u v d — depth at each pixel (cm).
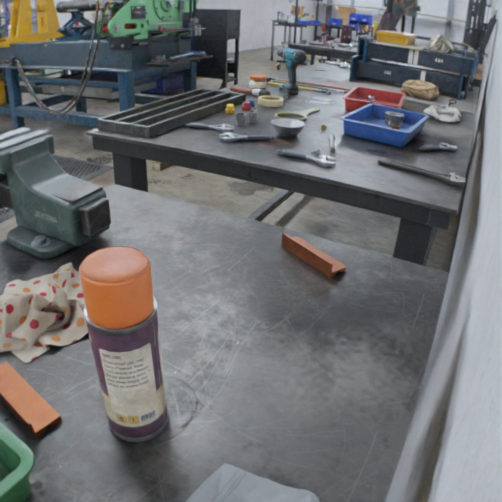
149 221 88.7
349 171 117.5
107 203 76.7
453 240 282.3
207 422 48.4
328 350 59.0
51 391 50.6
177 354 57.4
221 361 56.7
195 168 131.0
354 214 308.1
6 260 74.7
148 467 42.9
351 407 50.7
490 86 234.9
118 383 41.0
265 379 54.3
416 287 72.3
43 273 71.7
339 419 49.2
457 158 134.8
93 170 361.5
